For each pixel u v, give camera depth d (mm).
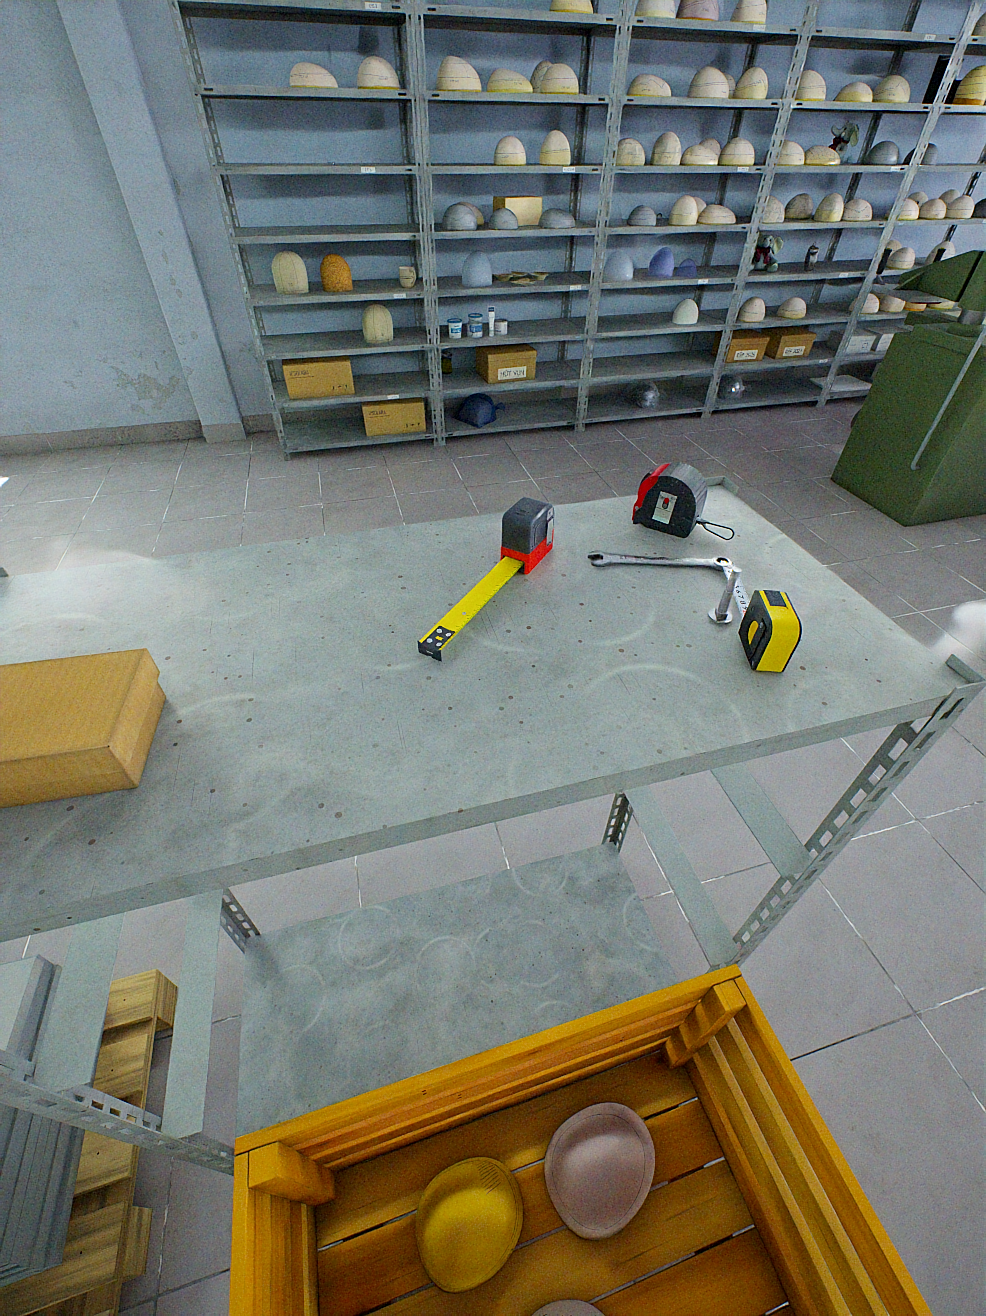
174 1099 866
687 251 3944
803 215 3701
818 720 505
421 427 3758
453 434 3800
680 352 4268
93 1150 1060
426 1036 1237
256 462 3603
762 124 3570
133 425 3742
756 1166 940
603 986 1313
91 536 2926
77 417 3630
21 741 408
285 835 418
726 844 1671
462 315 3833
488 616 612
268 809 434
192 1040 923
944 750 1935
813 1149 777
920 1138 1181
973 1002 1368
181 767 463
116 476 3442
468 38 2974
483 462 3628
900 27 3431
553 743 484
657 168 3115
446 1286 894
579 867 1527
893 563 2792
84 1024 641
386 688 531
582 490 3348
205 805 437
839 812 736
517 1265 943
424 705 515
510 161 2953
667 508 721
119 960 1424
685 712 511
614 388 4461
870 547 2901
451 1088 846
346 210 3305
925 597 2585
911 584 2661
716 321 3867
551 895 1470
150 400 3675
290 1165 782
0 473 3461
